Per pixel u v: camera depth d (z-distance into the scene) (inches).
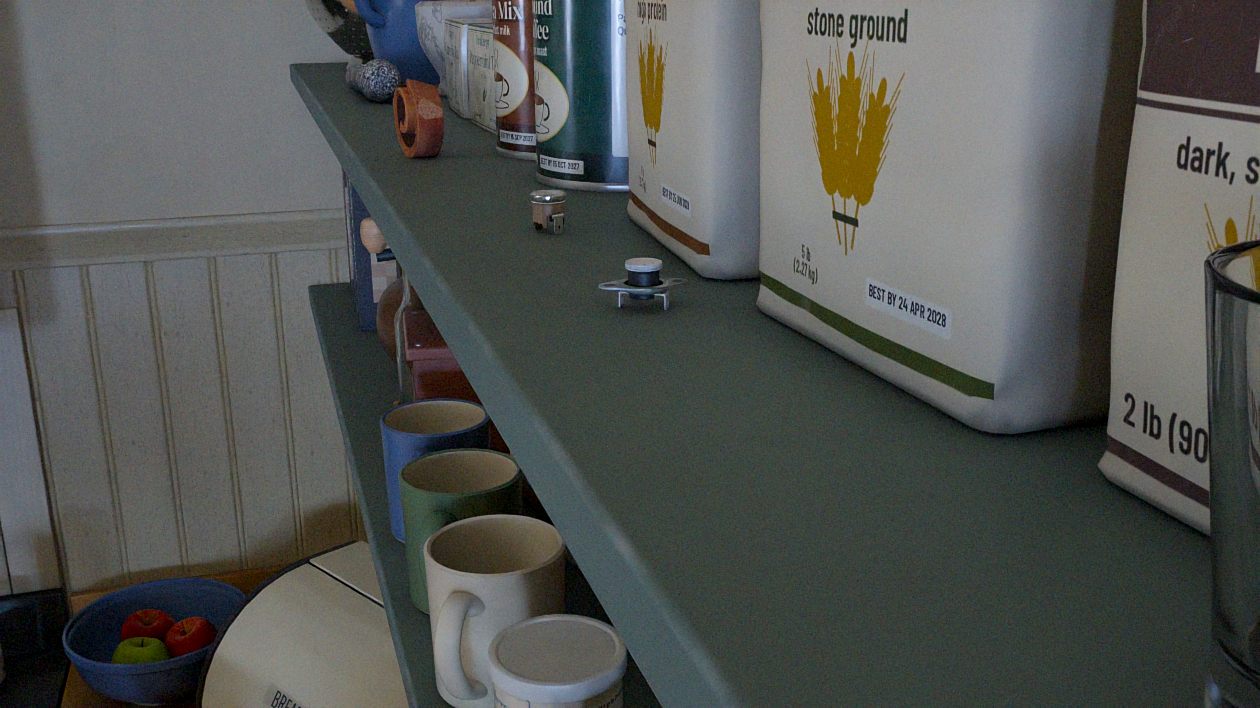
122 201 65.27
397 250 23.47
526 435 13.12
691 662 8.37
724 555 9.65
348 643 57.98
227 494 71.40
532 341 15.34
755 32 17.08
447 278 18.57
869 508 10.49
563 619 25.29
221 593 69.41
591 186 26.00
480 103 36.68
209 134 65.63
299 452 71.98
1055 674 7.99
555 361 14.54
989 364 11.83
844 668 8.07
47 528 68.48
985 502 10.60
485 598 27.61
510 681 23.14
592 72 25.30
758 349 14.97
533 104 30.05
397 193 25.91
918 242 12.49
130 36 63.14
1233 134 8.93
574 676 23.23
